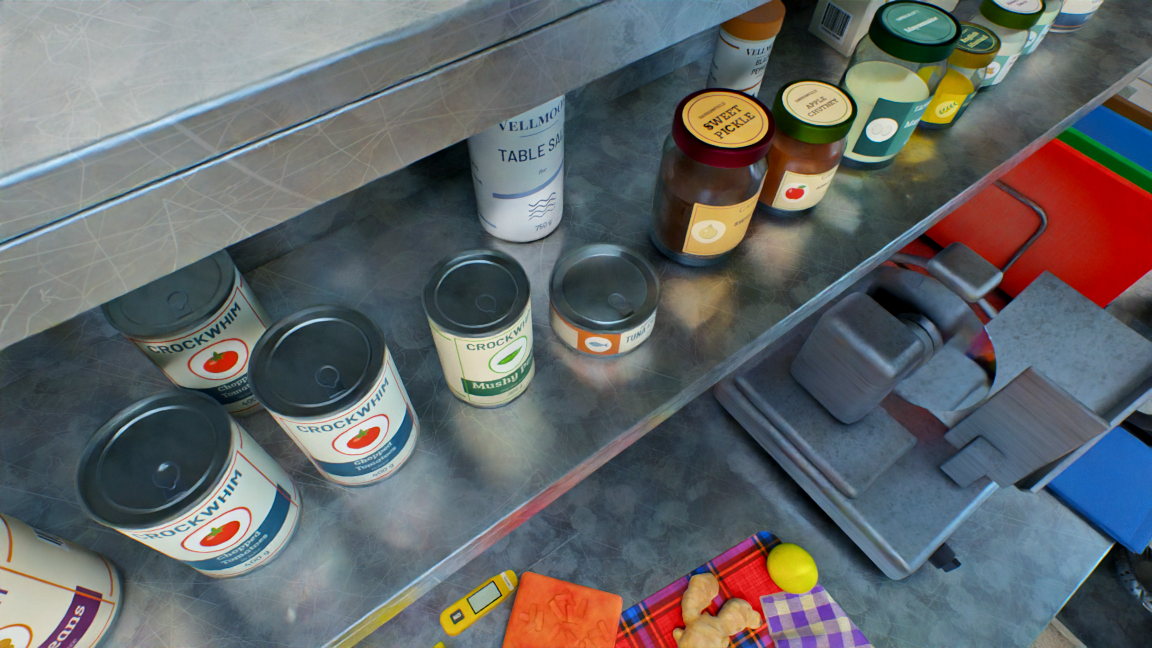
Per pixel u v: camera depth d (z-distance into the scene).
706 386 0.501
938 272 0.729
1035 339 0.855
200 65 0.124
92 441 0.324
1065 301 0.850
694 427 0.999
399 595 0.390
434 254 0.538
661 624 0.839
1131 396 0.779
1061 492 0.942
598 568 0.878
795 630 0.835
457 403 0.461
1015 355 0.861
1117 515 0.925
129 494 0.313
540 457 0.439
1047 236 1.019
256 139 0.129
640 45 0.180
